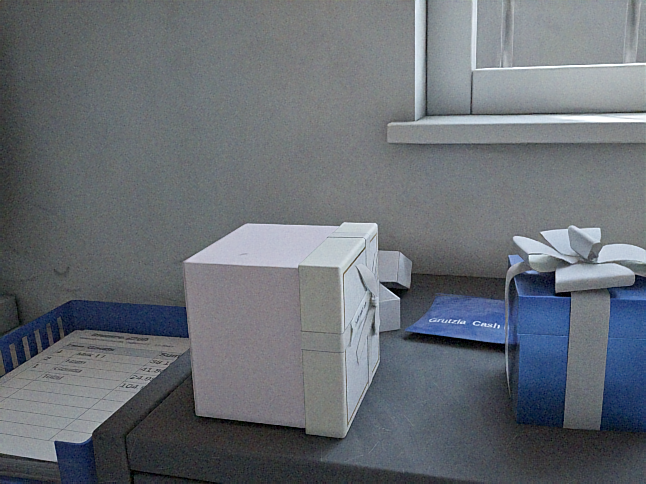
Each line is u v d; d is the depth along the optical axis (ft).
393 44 2.664
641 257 1.626
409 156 2.756
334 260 1.548
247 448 1.584
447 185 2.742
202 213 3.087
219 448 1.593
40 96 3.172
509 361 1.844
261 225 1.958
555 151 2.594
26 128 3.238
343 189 2.870
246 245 1.743
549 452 1.526
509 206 2.694
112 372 2.709
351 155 2.823
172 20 2.896
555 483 1.415
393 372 1.945
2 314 3.394
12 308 3.460
